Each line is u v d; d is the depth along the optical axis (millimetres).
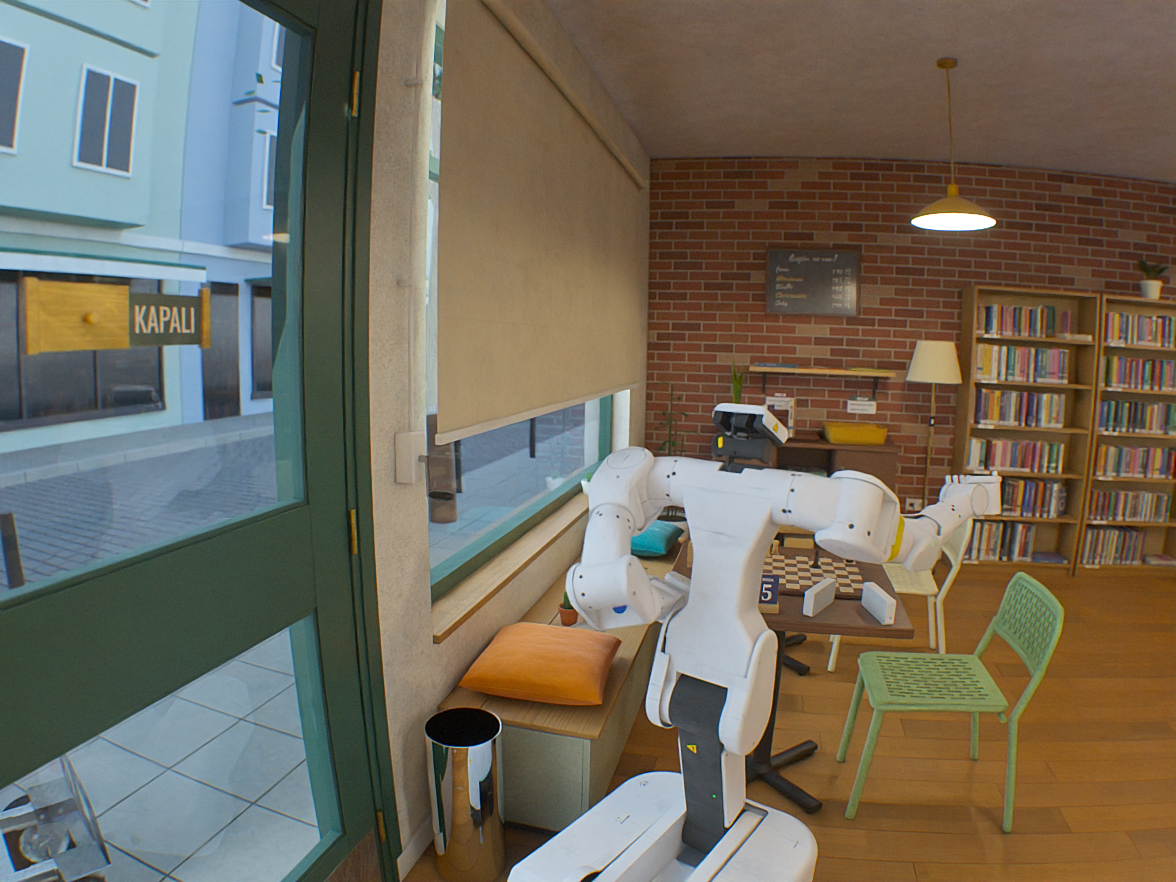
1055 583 3851
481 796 1575
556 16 2511
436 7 1583
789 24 2469
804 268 4489
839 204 4374
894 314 4371
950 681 1883
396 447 1581
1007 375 3986
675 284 4752
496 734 1702
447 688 1908
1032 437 4190
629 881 1264
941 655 2059
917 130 3603
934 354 3940
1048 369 3880
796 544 4418
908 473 4472
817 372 4328
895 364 4411
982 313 3966
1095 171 3804
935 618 3431
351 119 1299
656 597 1300
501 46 1926
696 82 3199
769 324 4615
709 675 1255
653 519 1376
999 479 1479
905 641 3162
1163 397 3875
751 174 4508
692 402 4828
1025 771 1985
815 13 2346
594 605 1182
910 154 4095
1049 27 2105
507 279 2107
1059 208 3949
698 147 4361
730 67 2976
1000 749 2143
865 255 4373
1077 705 2369
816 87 3133
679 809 1435
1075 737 2140
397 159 1496
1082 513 3915
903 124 3533
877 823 1826
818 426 4606
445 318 1710
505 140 2019
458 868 1594
